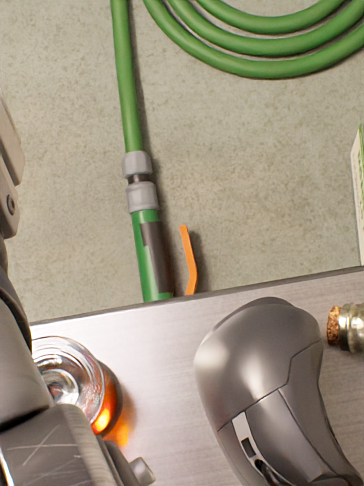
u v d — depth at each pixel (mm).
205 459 747
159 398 754
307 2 1682
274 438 680
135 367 757
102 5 1693
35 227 1651
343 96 1661
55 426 210
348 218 1637
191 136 1661
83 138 1666
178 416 752
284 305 729
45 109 1674
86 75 1679
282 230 1638
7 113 331
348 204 1639
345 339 732
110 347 759
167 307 762
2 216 306
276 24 1658
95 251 1643
